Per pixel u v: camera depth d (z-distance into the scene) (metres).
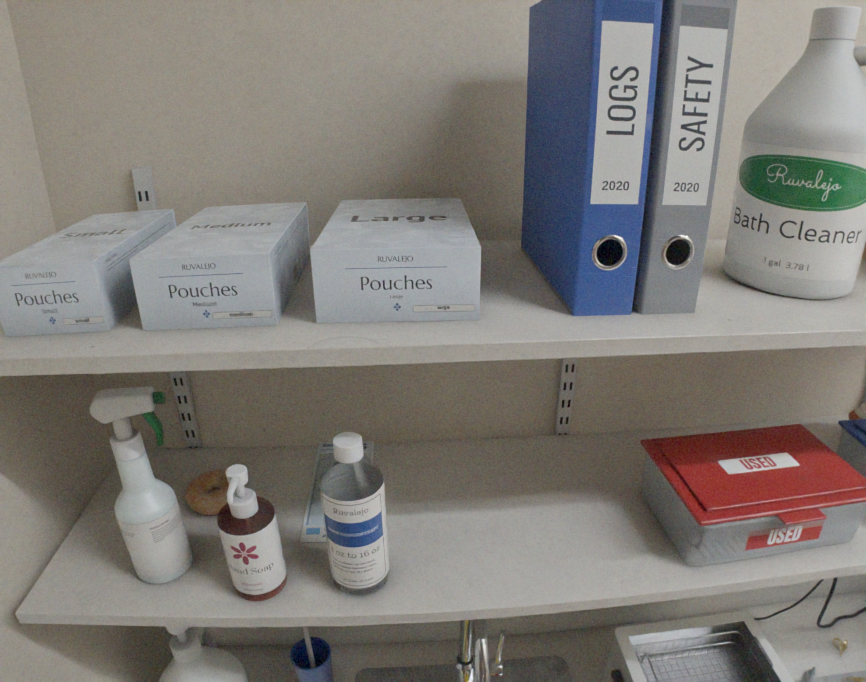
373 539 0.609
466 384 0.914
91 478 0.846
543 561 0.689
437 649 1.116
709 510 0.635
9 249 0.665
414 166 0.771
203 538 0.724
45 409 0.735
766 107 0.565
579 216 0.505
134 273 0.496
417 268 0.512
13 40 0.661
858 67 0.522
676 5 0.431
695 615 1.165
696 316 0.539
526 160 0.701
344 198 0.783
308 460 0.887
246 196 0.772
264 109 0.727
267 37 0.690
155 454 0.896
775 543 0.657
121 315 0.548
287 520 0.760
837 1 0.703
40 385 0.726
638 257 0.541
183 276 0.501
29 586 0.668
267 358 0.481
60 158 0.730
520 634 1.146
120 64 0.688
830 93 0.516
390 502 0.797
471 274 0.515
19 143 0.681
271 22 0.683
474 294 0.523
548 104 0.584
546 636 1.139
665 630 0.953
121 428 0.585
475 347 0.489
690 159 0.485
